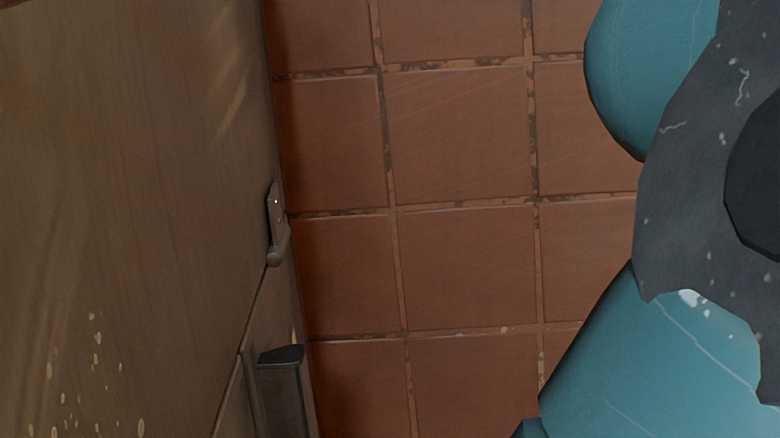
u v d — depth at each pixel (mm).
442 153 1143
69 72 458
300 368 822
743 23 61
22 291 396
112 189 511
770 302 52
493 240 1182
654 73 123
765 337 51
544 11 1074
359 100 1121
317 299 1221
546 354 1239
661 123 64
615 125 135
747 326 53
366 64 1104
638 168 1139
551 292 1206
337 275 1207
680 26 119
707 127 60
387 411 1280
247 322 817
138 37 565
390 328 1233
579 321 1222
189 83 668
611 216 1164
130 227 538
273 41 1097
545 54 1094
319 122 1132
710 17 115
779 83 57
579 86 1104
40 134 423
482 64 1101
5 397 372
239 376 764
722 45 62
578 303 1210
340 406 1280
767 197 54
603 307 65
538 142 1132
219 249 724
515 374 1252
